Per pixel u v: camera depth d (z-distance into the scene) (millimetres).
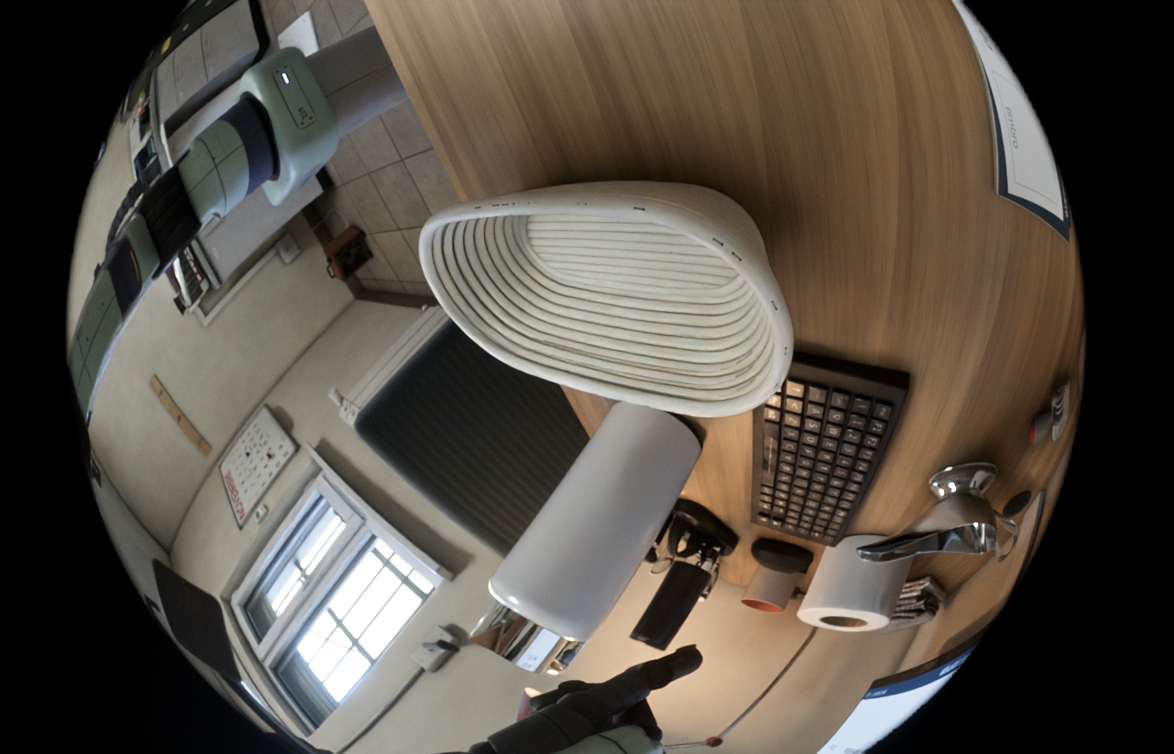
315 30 1267
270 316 2308
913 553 257
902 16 99
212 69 1152
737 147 223
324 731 551
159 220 294
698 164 246
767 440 368
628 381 313
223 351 2036
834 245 228
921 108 134
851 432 294
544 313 373
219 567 1241
